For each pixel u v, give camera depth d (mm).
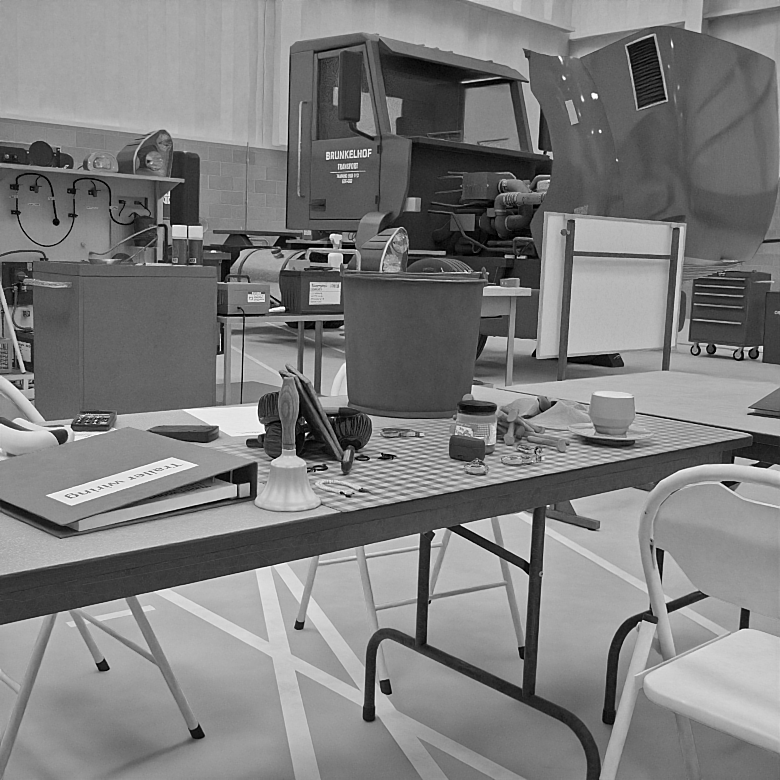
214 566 1132
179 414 1846
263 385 7456
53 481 1204
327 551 1241
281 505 1200
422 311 1849
